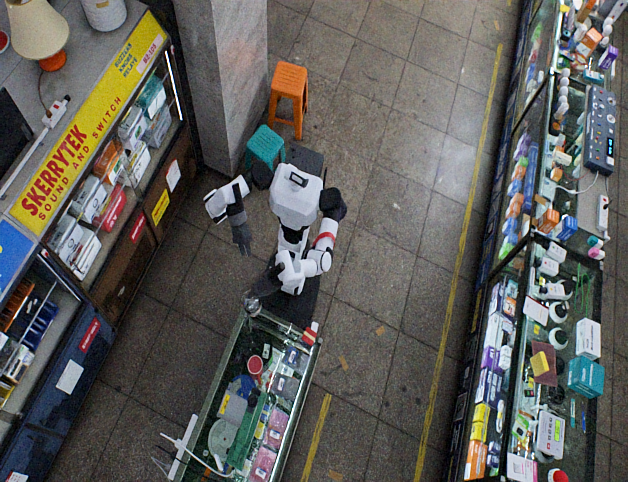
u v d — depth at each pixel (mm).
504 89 4586
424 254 3748
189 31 2758
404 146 4169
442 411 3261
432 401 3282
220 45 2805
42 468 2724
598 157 2986
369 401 3236
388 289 3592
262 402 2184
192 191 3756
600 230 2828
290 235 2539
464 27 4888
